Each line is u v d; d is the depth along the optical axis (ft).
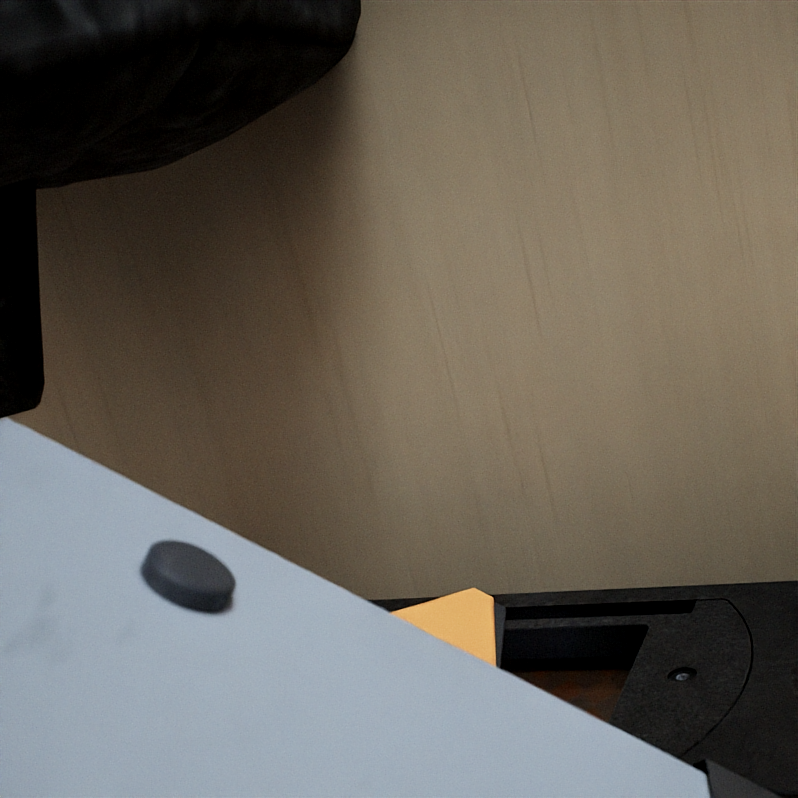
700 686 0.505
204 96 0.440
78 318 0.623
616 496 0.575
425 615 0.482
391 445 0.599
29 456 0.322
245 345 0.601
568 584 0.601
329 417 0.603
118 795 0.232
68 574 0.285
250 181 0.568
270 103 0.474
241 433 0.622
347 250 0.567
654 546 0.579
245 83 0.450
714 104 0.497
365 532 0.623
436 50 0.520
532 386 0.566
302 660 0.301
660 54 0.495
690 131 0.503
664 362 0.544
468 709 0.319
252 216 0.574
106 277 0.609
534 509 0.590
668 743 0.476
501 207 0.538
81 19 0.343
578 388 0.560
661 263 0.527
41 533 0.294
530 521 0.593
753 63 0.487
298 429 0.611
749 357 0.532
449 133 0.532
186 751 0.252
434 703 0.313
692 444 0.555
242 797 0.248
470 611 0.514
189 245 0.589
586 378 0.557
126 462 0.649
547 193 0.530
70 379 0.639
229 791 0.248
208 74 0.429
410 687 0.314
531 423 0.573
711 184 0.509
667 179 0.513
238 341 0.602
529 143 0.524
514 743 0.315
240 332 0.600
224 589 0.299
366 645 0.322
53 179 0.494
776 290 0.518
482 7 0.508
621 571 0.589
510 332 0.559
